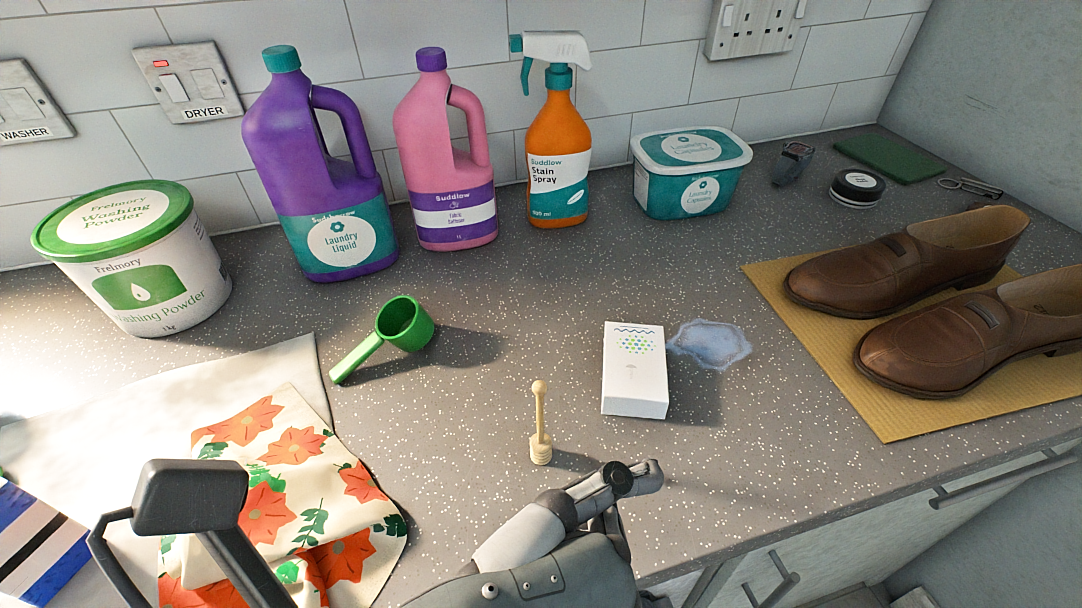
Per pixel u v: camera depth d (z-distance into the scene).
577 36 0.564
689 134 0.744
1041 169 0.731
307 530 0.394
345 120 0.550
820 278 0.582
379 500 0.428
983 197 0.771
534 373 0.540
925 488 0.472
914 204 0.760
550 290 0.634
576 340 0.573
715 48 0.739
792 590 0.891
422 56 0.533
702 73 0.789
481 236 0.686
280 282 0.655
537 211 0.707
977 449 0.467
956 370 0.490
